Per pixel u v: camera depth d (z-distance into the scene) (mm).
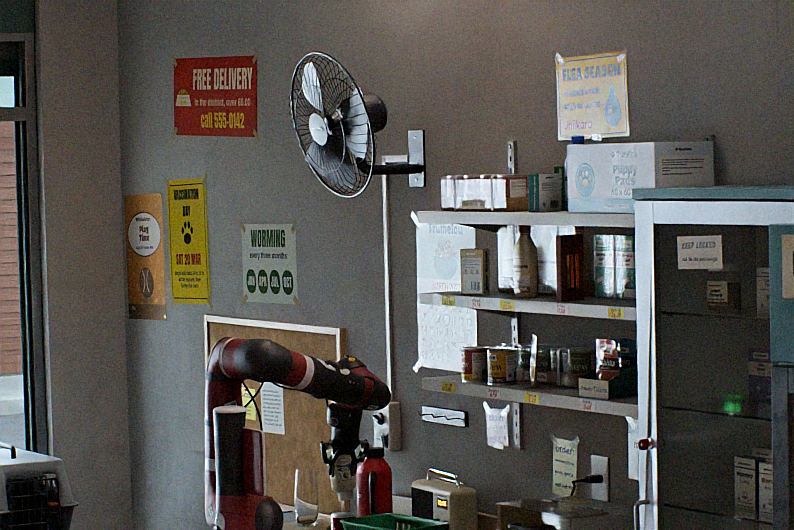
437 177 6419
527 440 6101
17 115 8043
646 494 5079
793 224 4319
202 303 7695
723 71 5341
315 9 6959
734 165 5324
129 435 8250
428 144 6451
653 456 5052
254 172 7339
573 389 5695
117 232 8206
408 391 6603
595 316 5426
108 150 8178
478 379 5932
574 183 5533
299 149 7082
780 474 4379
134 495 8240
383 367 6715
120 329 8223
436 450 6489
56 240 8082
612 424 5776
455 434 6401
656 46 5552
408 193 6553
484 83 6197
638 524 5056
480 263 5927
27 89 8060
